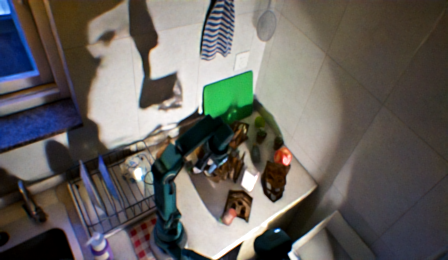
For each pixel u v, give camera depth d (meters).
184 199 1.284
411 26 0.915
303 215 1.681
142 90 1.183
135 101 1.197
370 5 0.996
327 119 1.310
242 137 1.507
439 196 1.015
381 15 0.977
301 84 1.369
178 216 0.978
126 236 1.138
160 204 0.894
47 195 1.168
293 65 1.371
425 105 0.957
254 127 1.631
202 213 1.262
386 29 0.979
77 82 0.989
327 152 1.374
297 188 1.445
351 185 1.320
